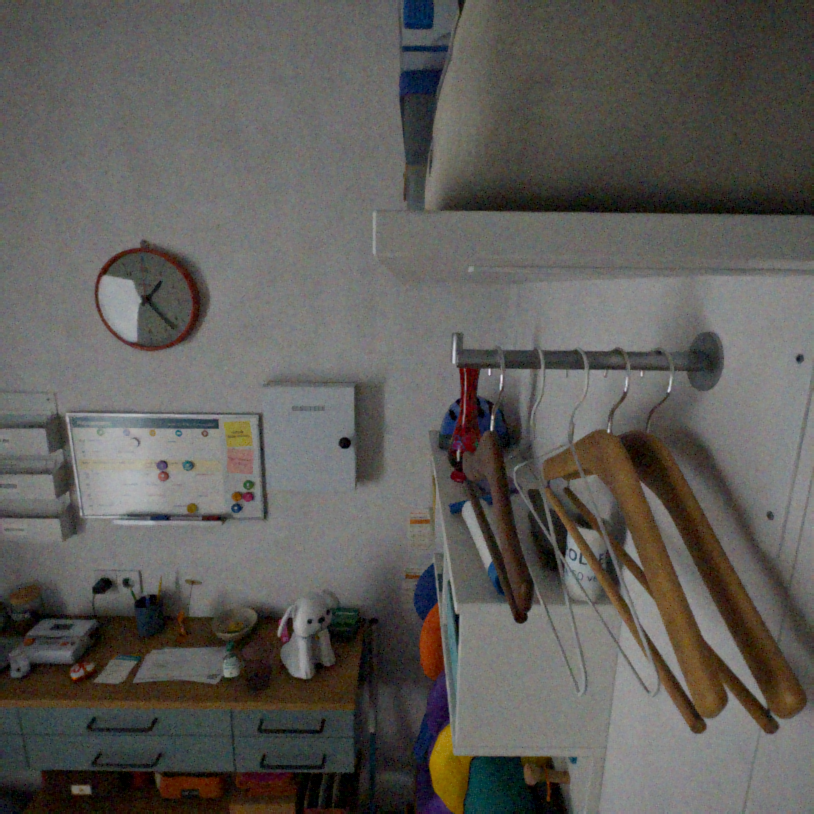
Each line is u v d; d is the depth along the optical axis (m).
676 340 0.541
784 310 0.387
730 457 0.449
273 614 1.643
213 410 1.488
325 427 1.422
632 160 0.263
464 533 0.843
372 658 1.625
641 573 0.514
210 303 1.419
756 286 0.418
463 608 0.656
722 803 0.455
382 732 1.749
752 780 0.416
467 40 0.258
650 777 0.586
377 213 0.249
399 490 1.546
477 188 0.270
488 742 0.709
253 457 1.509
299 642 1.383
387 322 1.431
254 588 1.622
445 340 1.443
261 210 1.363
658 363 0.479
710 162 0.264
